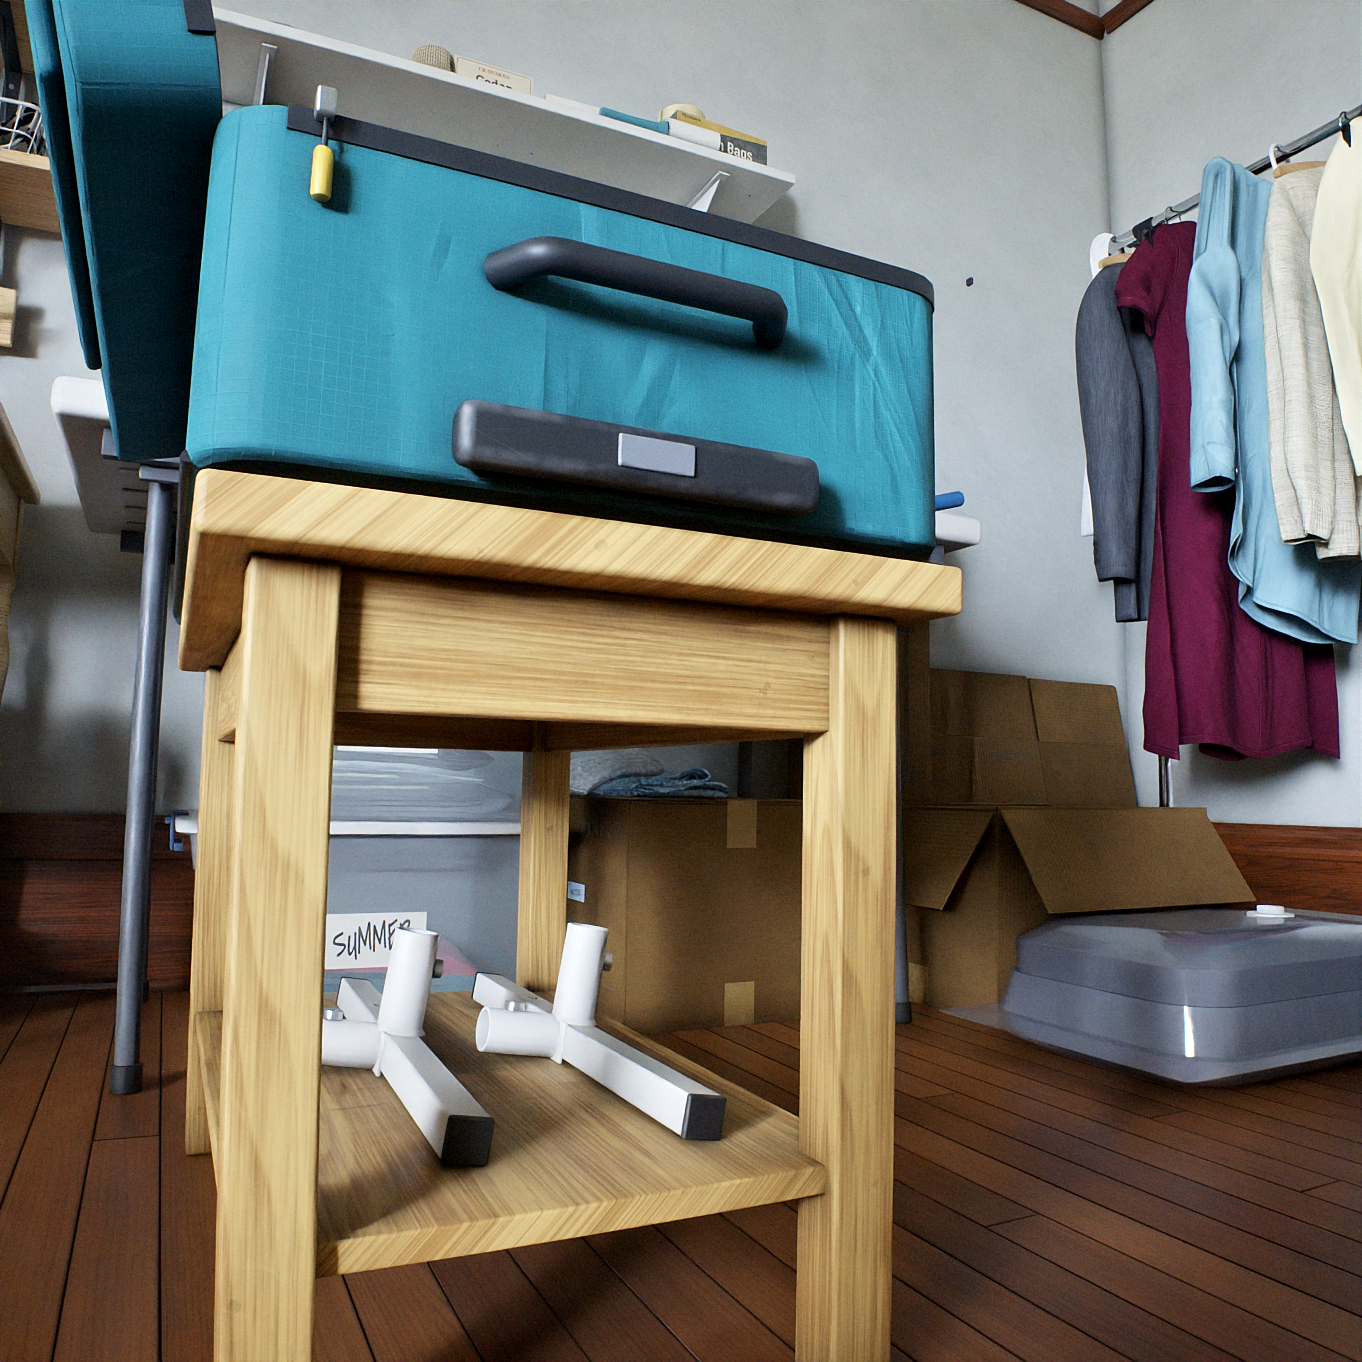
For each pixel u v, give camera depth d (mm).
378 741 1021
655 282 501
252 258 458
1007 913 1525
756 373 564
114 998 1547
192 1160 899
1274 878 2210
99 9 433
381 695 496
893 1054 593
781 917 1534
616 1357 604
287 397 457
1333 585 1842
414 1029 757
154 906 1629
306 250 465
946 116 2513
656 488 511
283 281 460
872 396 596
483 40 2003
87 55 434
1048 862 1501
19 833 1558
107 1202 799
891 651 613
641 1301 676
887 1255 581
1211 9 2469
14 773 1575
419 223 489
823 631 607
